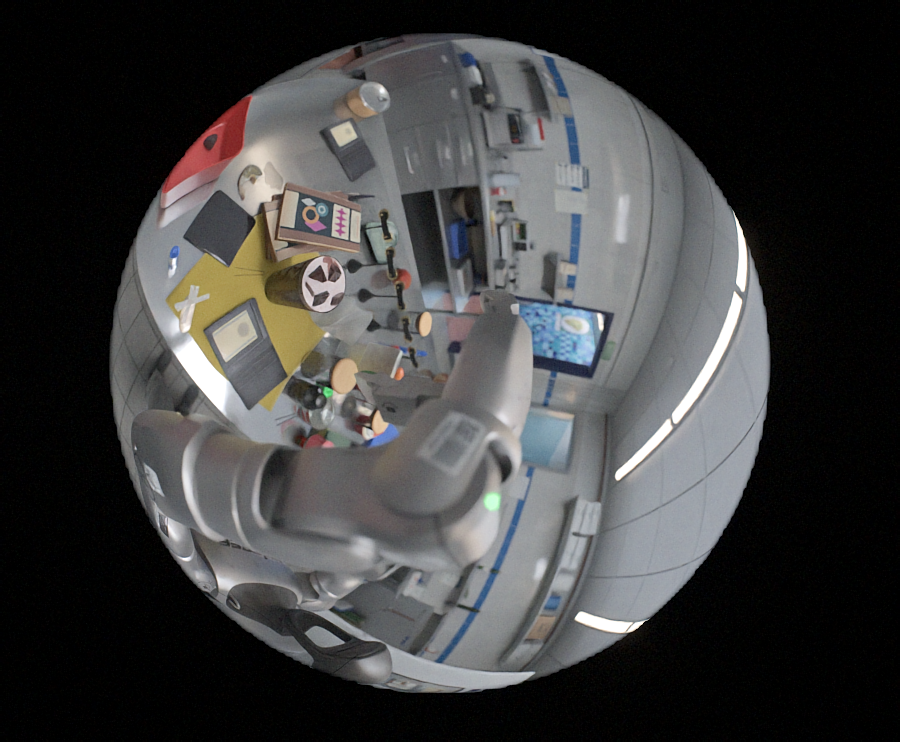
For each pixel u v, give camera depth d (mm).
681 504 774
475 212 2024
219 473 61
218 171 136
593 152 1106
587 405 3122
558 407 3403
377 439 727
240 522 54
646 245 1426
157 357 489
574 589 1451
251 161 202
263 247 307
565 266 1885
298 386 418
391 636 1348
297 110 203
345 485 79
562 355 4509
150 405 222
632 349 2206
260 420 367
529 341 145
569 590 1517
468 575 1971
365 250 547
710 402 807
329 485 77
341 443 553
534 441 4349
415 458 80
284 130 216
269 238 279
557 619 1241
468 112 883
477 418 96
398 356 472
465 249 2055
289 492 72
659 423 1550
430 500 68
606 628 454
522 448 4716
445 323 3325
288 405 429
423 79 719
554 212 1702
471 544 67
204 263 211
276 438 405
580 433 3010
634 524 1307
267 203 248
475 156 1136
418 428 95
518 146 1108
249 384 333
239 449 75
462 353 134
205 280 223
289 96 152
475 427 92
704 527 365
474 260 2389
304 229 308
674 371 1434
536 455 4705
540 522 2285
